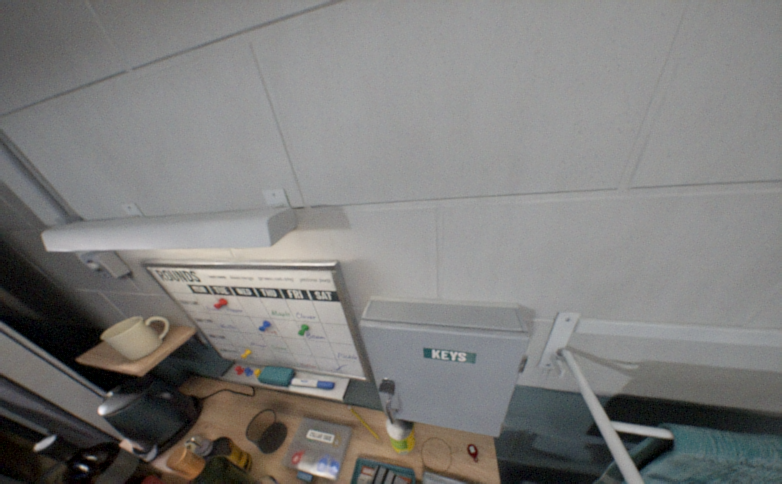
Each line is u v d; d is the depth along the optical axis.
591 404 0.307
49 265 0.671
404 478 0.540
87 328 0.896
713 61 0.187
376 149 0.289
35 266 0.698
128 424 0.602
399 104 0.256
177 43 0.272
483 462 0.554
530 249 0.315
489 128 0.250
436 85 0.239
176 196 0.408
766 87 0.187
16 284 0.820
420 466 0.563
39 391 0.596
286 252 0.424
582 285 0.327
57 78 0.331
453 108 0.247
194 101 0.306
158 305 0.653
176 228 0.296
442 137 0.265
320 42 0.241
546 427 0.553
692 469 0.271
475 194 0.292
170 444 0.666
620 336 0.360
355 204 0.339
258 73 0.270
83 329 0.913
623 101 0.213
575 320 0.357
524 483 0.603
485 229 0.314
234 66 0.272
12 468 1.258
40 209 0.524
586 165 0.248
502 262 0.335
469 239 0.327
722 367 0.348
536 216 0.289
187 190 0.394
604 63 0.203
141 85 0.310
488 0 0.198
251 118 0.302
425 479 0.536
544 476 0.709
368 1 0.217
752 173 0.219
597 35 0.194
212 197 0.391
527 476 0.737
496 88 0.230
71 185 0.455
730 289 0.283
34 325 1.041
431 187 0.299
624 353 0.376
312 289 0.443
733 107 0.198
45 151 0.419
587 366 0.411
